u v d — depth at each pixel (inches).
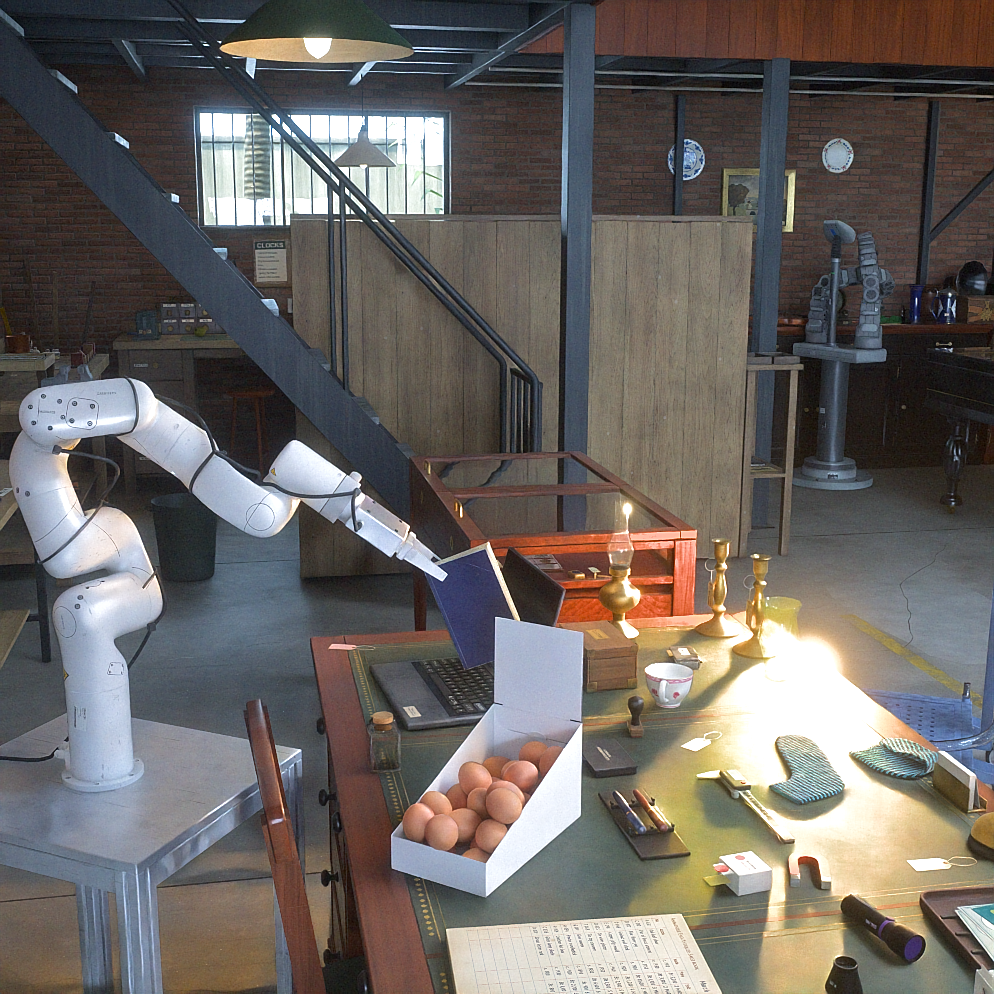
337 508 78.85
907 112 345.05
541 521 126.81
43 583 186.66
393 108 318.75
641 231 229.93
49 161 305.70
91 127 182.31
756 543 260.24
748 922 63.36
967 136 349.96
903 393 336.55
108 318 316.02
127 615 77.29
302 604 217.91
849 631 204.85
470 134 323.80
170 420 78.34
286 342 194.02
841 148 343.16
